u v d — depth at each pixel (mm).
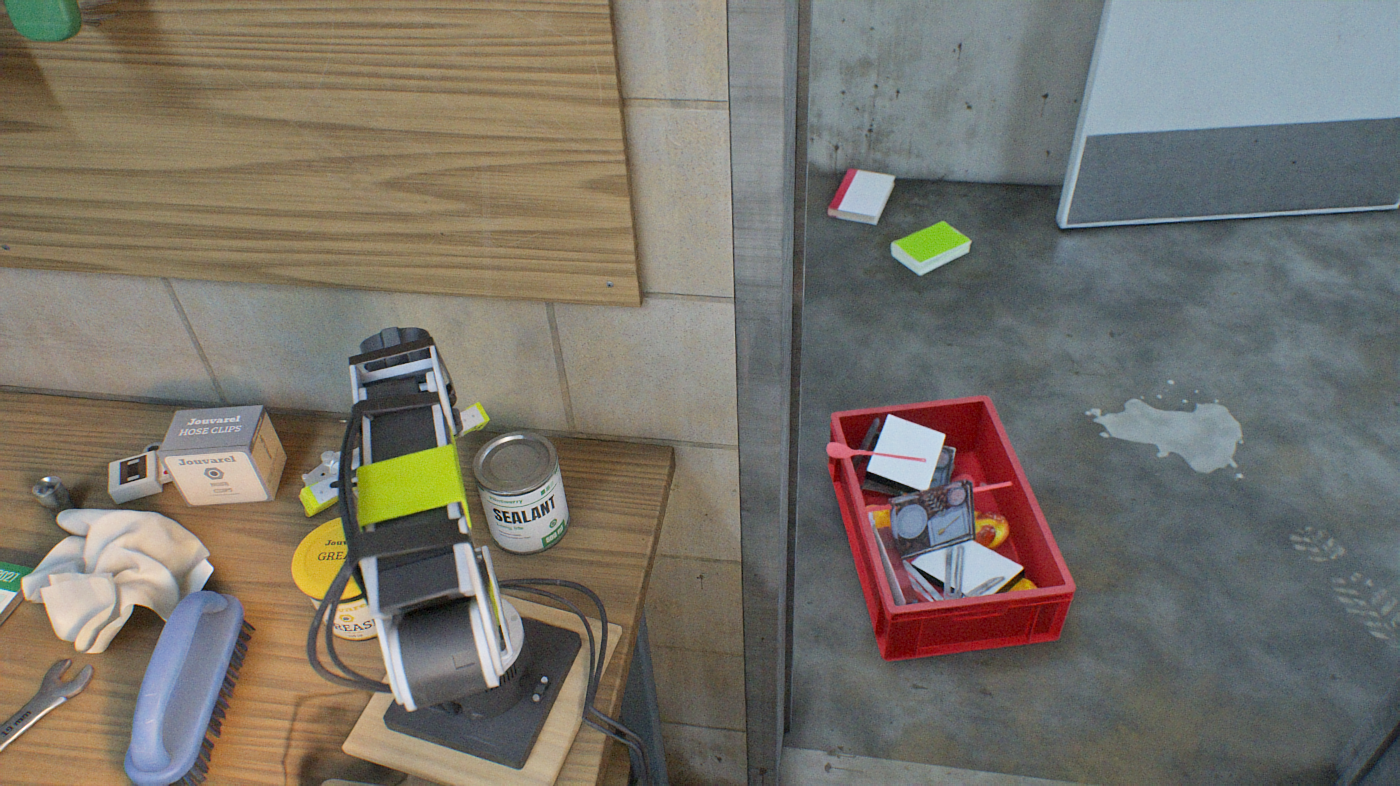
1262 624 2083
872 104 3117
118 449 1313
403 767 981
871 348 2716
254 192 1089
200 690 1009
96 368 1350
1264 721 1937
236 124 1034
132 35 983
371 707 1026
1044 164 3163
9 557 1193
